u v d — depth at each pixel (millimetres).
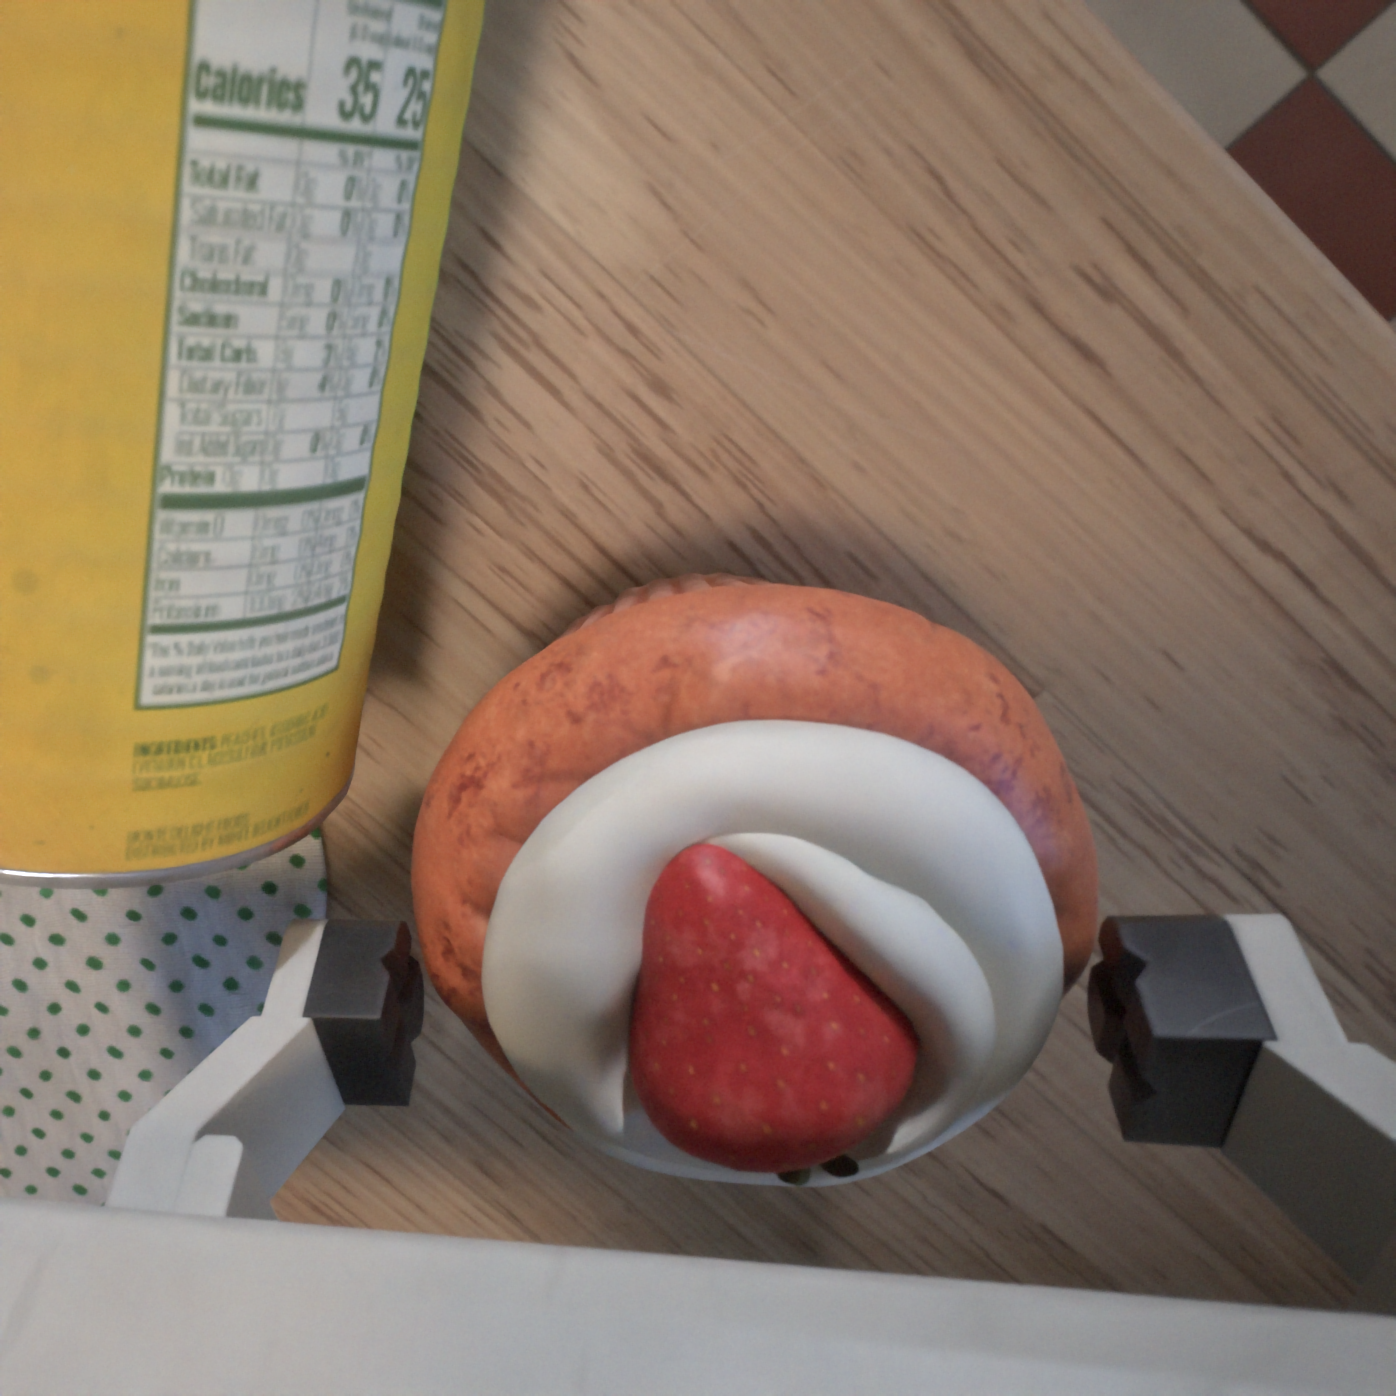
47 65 95
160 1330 111
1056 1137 199
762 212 153
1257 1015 115
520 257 161
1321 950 177
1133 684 167
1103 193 144
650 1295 102
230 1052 144
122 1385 108
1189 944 122
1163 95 139
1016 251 149
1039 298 150
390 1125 229
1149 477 156
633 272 159
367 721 194
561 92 152
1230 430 152
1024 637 167
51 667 118
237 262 105
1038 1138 200
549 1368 99
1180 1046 116
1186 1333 90
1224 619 161
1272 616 159
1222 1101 120
